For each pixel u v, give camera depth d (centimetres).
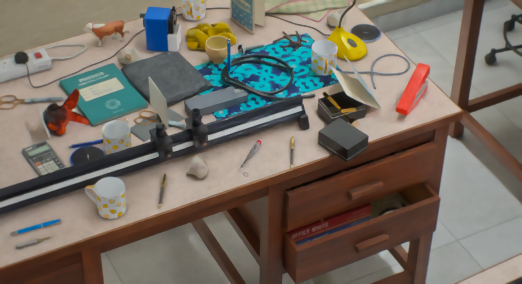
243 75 356.6
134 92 348.6
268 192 329.5
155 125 338.4
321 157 328.1
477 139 469.2
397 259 402.1
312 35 374.0
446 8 535.8
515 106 485.7
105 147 325.5
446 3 533.7
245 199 327.3
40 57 356.9
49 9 434.4
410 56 512.6
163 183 317.9
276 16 382.2
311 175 334.5
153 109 344.4
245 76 356.2
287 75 357.0
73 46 368.7
